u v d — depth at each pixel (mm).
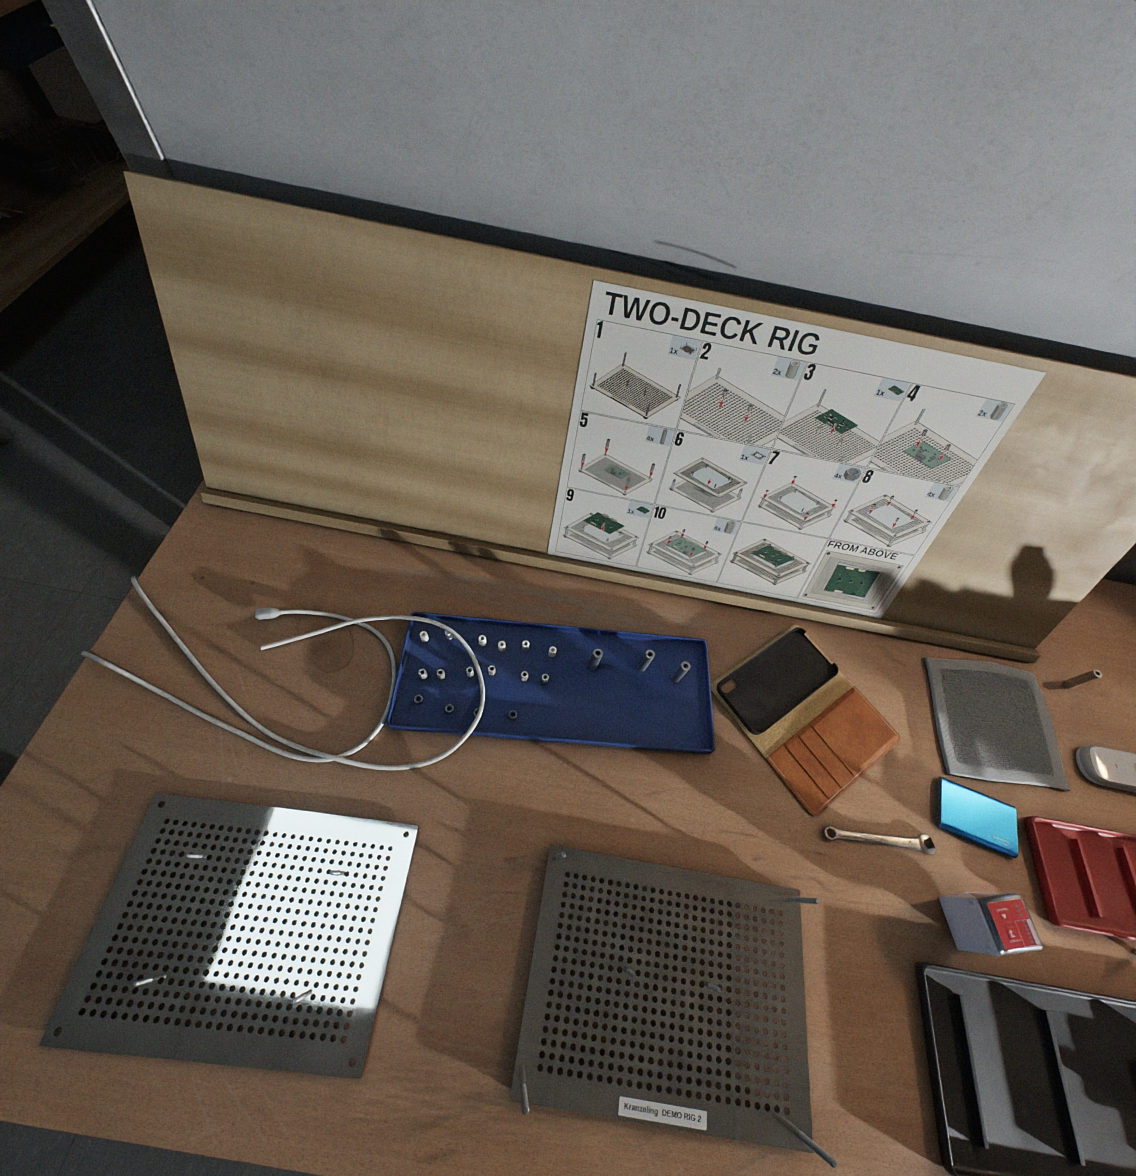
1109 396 495
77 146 1934
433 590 628
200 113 448
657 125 408
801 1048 448
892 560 615
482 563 654
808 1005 471
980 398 506
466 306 503
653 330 499
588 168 439
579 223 476
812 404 523
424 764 528
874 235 448
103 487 1627
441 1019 439
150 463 1688
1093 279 451
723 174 428
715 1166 414
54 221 1865
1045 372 488
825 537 606
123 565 1511
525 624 609
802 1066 442
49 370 1826
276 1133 396
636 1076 427
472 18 373
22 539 1516
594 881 500
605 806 533
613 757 557
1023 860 552
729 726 588
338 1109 406
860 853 538
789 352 498
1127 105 359
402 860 487
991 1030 475
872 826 552
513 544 653
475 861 497
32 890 450
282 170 477
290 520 653
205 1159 971
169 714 530
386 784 521
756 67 372
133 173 467
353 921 461
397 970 451
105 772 499
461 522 642
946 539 594
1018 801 582
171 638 567
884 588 638
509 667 589
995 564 606
